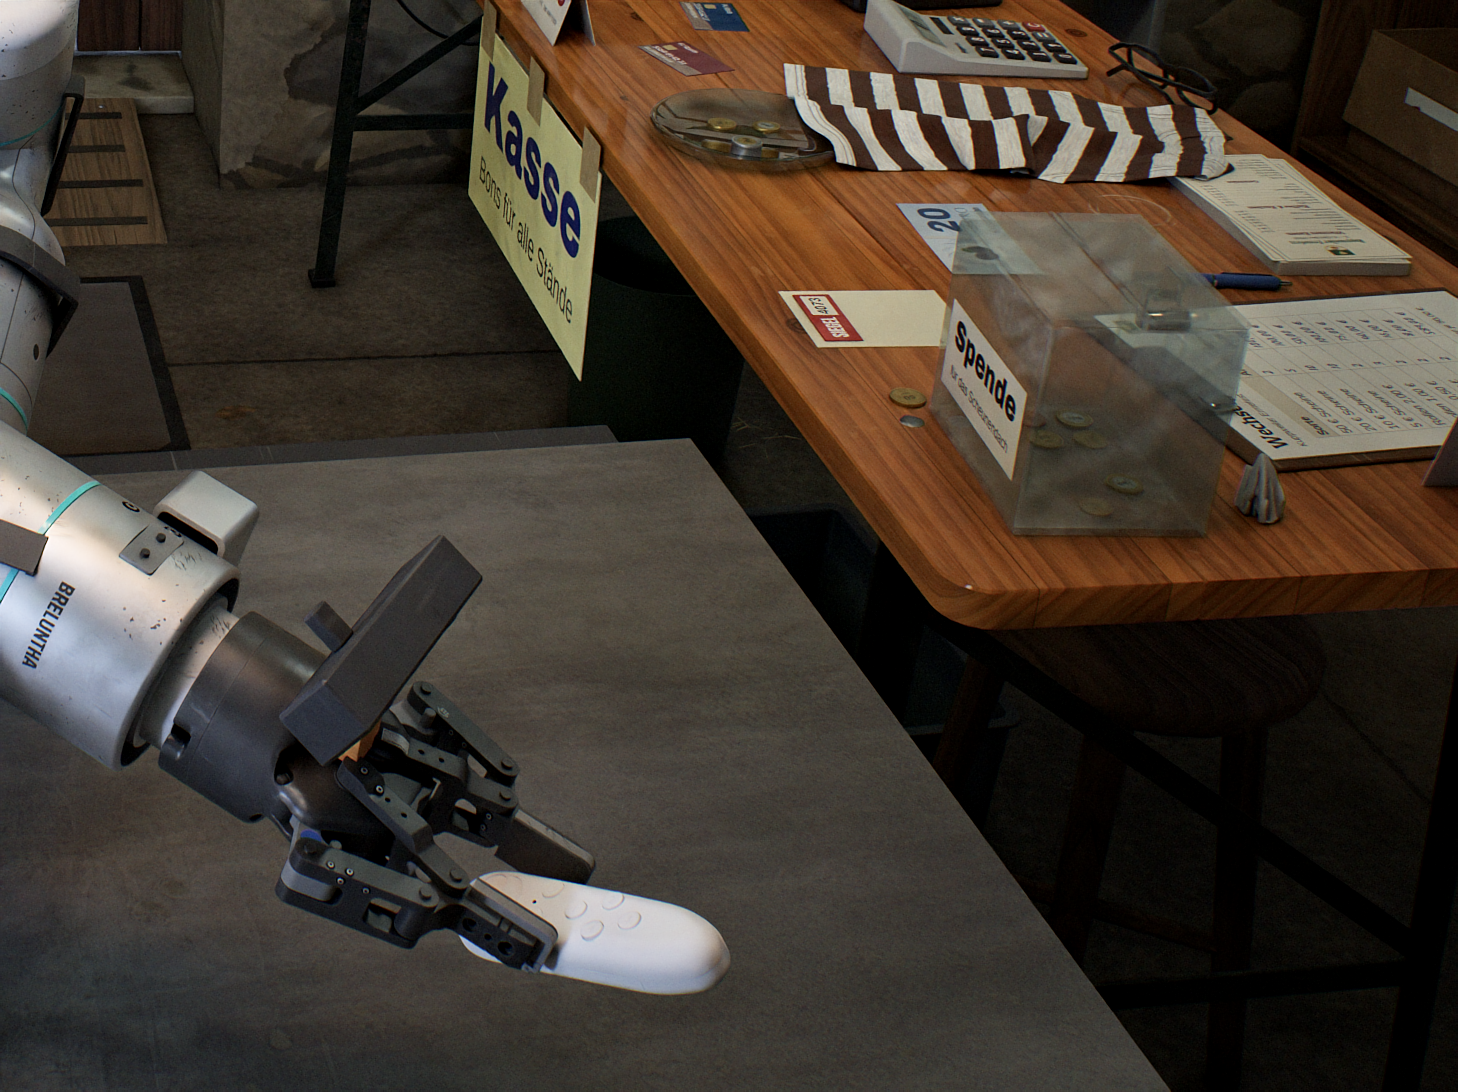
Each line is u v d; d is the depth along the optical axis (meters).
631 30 2.241
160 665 0.916
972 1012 1.088
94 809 1.202
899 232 1.804
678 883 1.165
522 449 1.577
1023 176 1.924
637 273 3.093
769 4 2.338
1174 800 2.374
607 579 1.428
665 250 1.812
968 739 1.990
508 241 2.265
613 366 2.913
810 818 1.218
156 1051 1.045
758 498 2.916
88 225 3.617
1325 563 1.366
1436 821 1.710
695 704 1.309
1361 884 2.262
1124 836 2.317
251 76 3.729
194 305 3.374
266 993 1.082
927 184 1.899
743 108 2.050
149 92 4.094
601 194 3.825
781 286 1.702
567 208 2.063
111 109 4.017
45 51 1.163
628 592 1.415
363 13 3.283
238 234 3.618
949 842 1.203
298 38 3.708
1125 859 2.284
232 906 1.137
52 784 1.220
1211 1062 1.996
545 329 3.344
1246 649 1.845
